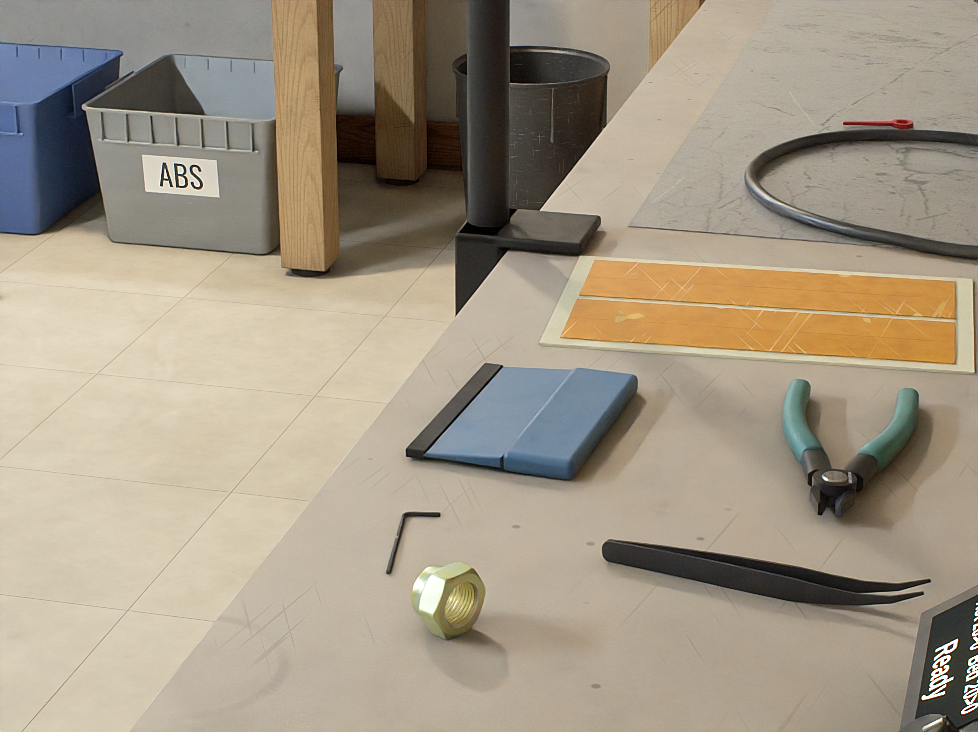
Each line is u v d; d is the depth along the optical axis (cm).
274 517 260.4
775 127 137.3
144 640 233.3
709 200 123.8
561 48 356.0
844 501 86.2
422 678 75.4
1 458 275.9
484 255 116.4
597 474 90.5
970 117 139.3
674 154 132.2
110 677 226.2
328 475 271.1
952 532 85.6
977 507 87.6
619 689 74.7
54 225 359.8
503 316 107.3
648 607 80.0
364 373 301.4
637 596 80.8
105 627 235.9
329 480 90.0
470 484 89.7
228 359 306.1
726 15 165.2
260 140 337.2
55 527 258.0
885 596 78.9
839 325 105.5
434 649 77.2
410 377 100.1
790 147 131.7
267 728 72.4
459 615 78.4
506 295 110.0
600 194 125.0
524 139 339.1
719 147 133.3
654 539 85.1
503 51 114.2
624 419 95.7
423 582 77.8
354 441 280.5
